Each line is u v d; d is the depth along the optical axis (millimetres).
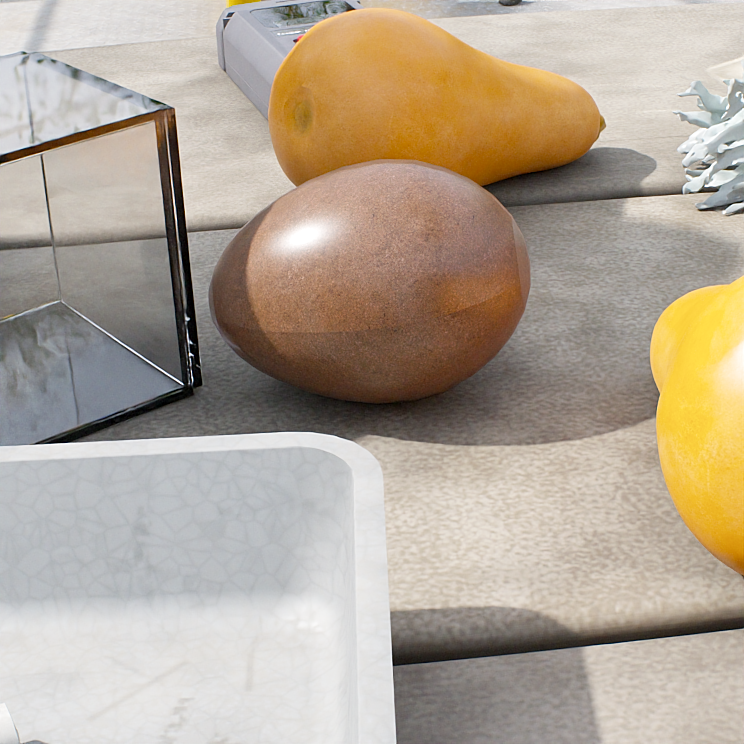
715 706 302
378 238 380
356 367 388
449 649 330
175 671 313
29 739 296
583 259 489
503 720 302
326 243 383
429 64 483
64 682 311
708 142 511
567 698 307
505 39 701
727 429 305
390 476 384
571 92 539
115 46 725
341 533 315
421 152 484
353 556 286
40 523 321
